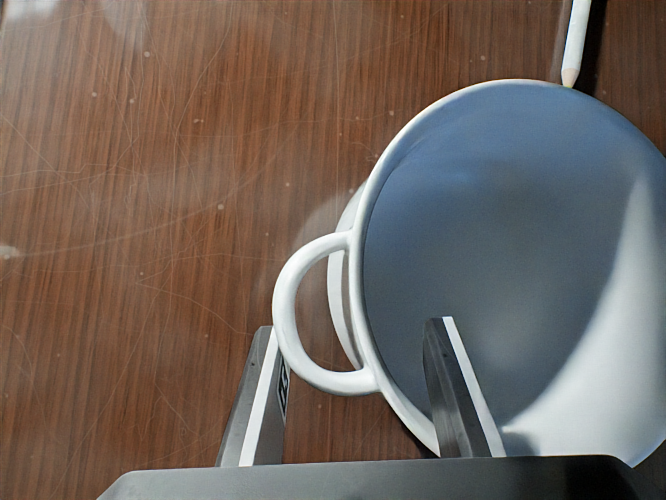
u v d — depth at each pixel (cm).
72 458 17.1
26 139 18.1
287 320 13.3
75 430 17.2
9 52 18.4
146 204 18.8
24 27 18.6
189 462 18.0
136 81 19.3
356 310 13.1
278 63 20.9
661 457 23.0
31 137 18.1
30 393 17.0
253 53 20.7
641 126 25.4
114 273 18.2
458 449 10.3
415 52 22.7
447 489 8.1
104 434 17.4
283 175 20.3
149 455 17.7
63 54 18.8
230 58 20.4
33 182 18.0
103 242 18.3
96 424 17.4
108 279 18.1
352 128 21.4
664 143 25.6
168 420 18.0
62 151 18.3
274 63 20.9
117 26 19.5
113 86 19.1
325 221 20.5
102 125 18.8
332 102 21.3
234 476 8.6
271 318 19.4
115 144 18.8
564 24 25.0
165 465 17.8
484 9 23.9
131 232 18.5
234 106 20.2
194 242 19.1
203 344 18.6
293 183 20.4
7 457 16.6
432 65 22.8
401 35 22.6
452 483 8.2
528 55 24.2
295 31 21.3
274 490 8.3
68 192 18.2
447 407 11.3
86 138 18.6
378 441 19.8
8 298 17.3
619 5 26.1
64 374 17.4
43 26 18.8
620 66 25.5
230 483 8.4
